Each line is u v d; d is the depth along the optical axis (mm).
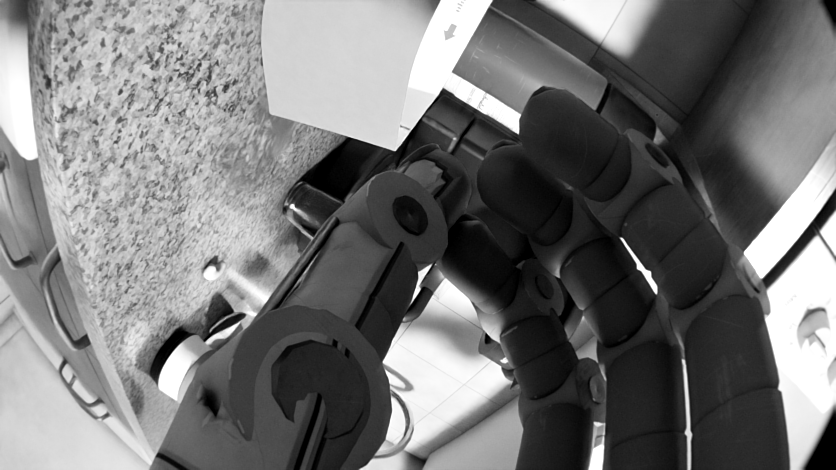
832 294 208
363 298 65
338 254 70
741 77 391
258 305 562
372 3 186
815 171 189
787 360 256
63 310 456
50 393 1009
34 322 782
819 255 207
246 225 381
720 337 51
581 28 554
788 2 290
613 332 81
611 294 81
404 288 70
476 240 96
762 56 344
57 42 111
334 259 69
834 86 190
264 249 462
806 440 642
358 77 224
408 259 73
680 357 69
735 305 52
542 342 92
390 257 71
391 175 81
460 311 931
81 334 462
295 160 400
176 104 202
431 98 297
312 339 53
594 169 71
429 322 988
